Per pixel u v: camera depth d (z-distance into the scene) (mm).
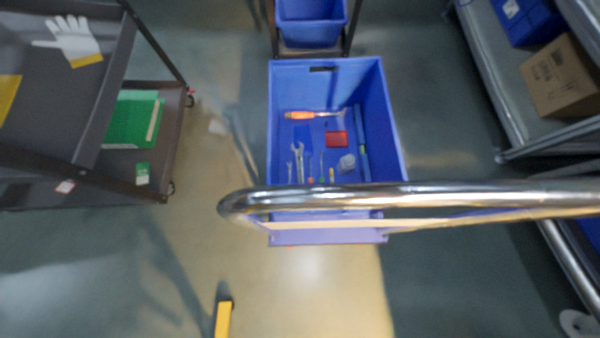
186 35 1416
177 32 1423
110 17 809
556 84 978
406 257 929
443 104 1221
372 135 822
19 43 757
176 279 900
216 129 1163
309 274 903
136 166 958
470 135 1148
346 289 884
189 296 878
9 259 942
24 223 990
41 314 873
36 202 904
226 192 1033
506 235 968
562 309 880
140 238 959
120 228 976
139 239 958
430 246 946
